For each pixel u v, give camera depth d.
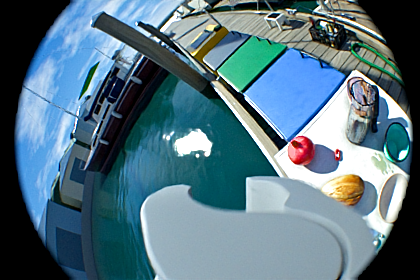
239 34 1.156
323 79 0.548
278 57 0.819
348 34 0.947
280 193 0.070
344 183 0.255
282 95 0.691
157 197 0.071
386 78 0.586
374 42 0.580
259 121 1.570
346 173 0.308
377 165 0.232
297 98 0.627
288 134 0.609
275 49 0.822
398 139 0.169
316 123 0.426
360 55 0.837
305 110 0.582
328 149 0.373
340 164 0.331
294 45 1.533
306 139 0.374
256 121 1.498
